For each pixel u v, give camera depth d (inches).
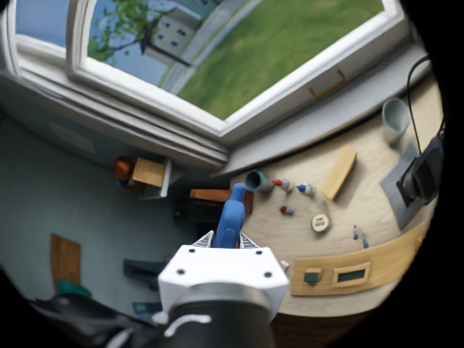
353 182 8.84
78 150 26.44
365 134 8.77
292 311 5.91
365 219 6.18
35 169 19.45
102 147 22.99
